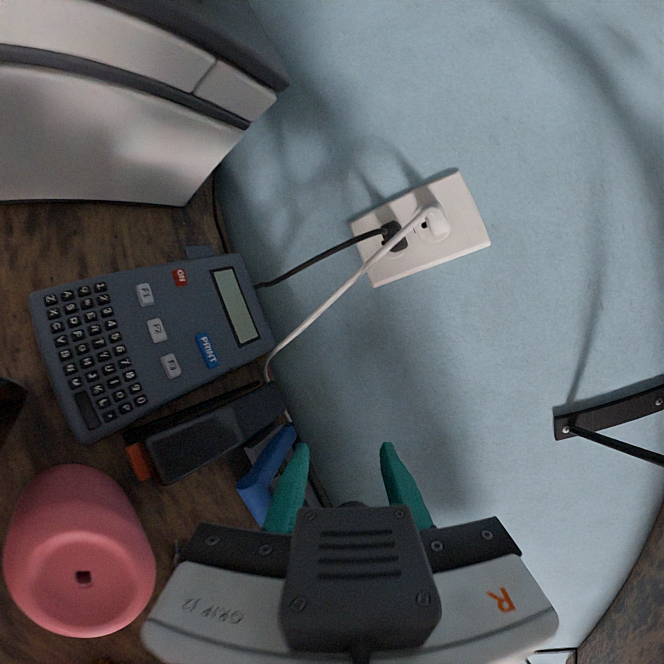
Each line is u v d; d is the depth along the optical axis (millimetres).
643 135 69
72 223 137
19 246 97
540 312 158
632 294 111
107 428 117
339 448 296
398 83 166
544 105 112
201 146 159
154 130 120
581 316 140
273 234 277
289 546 61
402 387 236
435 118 162
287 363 308
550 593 161
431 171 178
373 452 270
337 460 303
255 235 292
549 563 166
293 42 199
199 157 170
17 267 96
